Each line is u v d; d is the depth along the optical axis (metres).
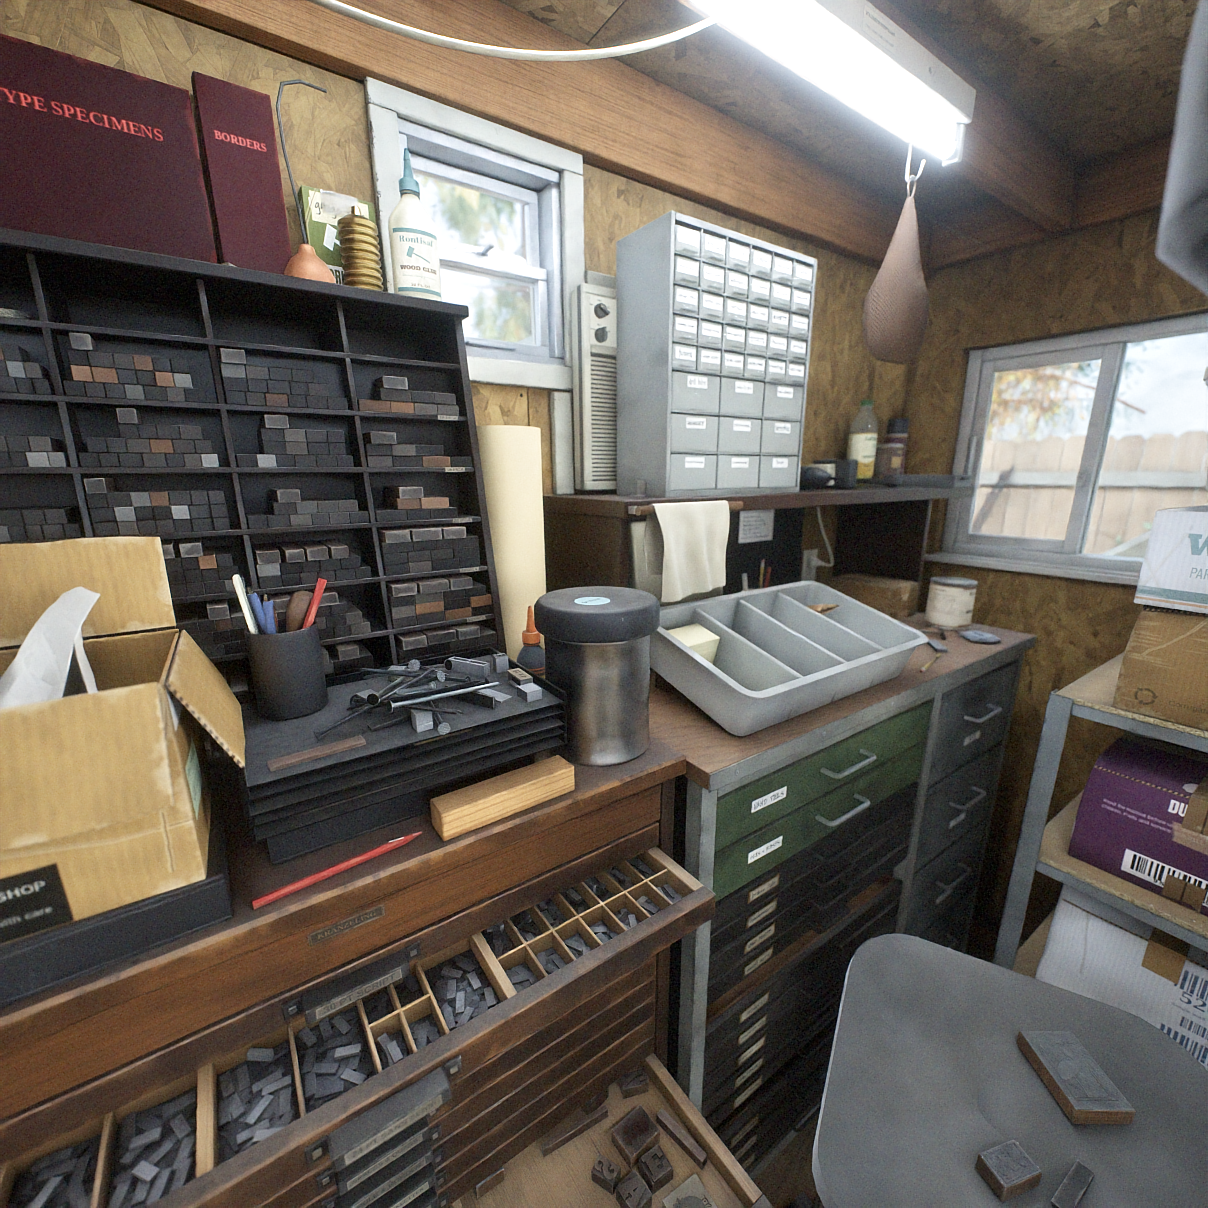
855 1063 0.749
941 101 0.962
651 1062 0.897
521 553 0.952
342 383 0.790
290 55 0.803
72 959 0.437
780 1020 1.093
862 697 1.032
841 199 1.451
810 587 1.277
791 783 0.933
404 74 0.852
